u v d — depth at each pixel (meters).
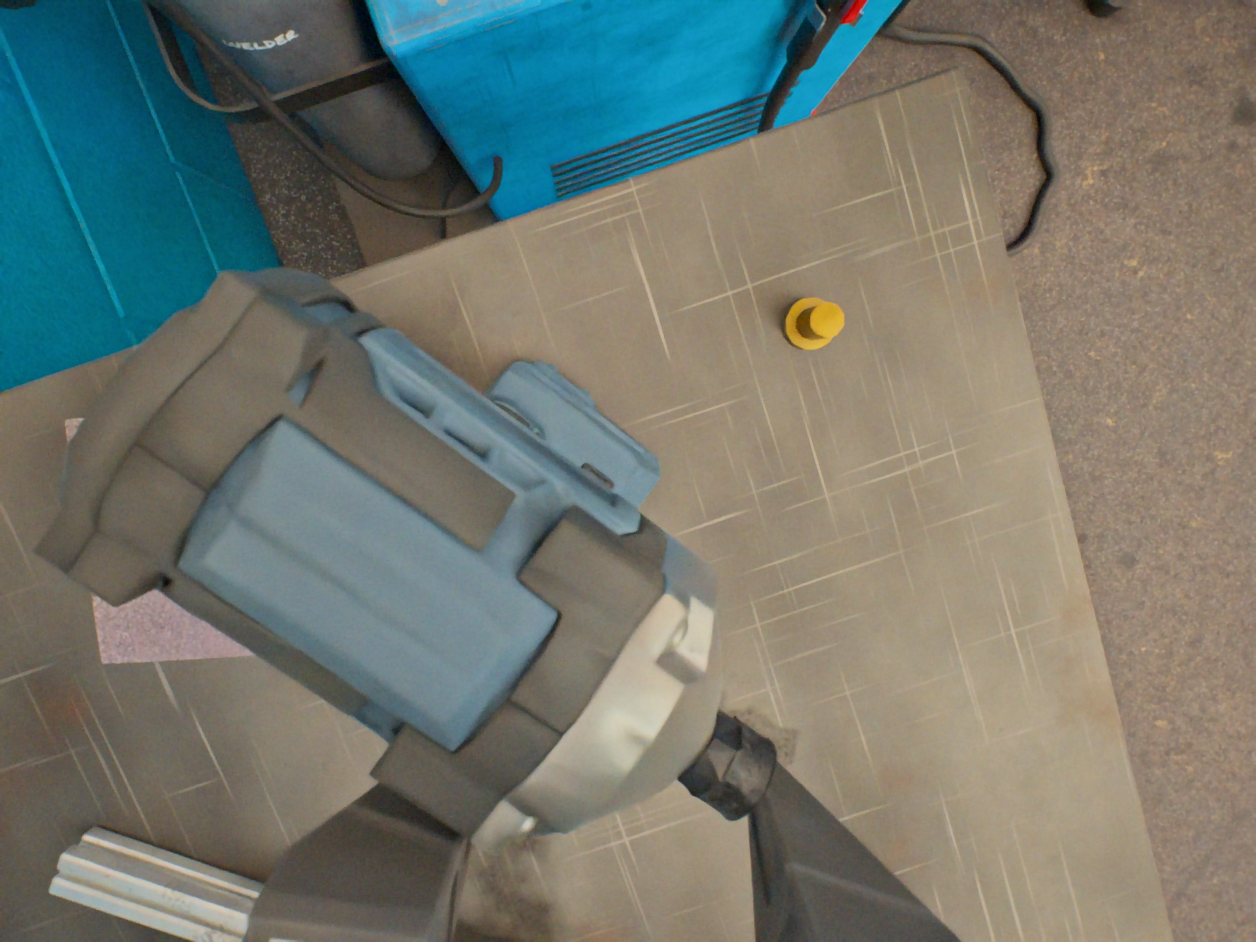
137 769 0.304
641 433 0.291
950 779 0.317
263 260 1.018
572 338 0.284
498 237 0.278
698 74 0.649
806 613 0.304
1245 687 1.244
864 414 0.293
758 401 0.290
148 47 0.889
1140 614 1.218
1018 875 0.326
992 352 0.291
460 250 0.278
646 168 0.909
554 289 0.281
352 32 0.613
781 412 0.291
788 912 0.116
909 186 0.280
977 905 0.327
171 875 0.302
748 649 0.305
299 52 0.579
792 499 0.297
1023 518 0.301
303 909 0.095
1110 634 1.221
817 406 0.291
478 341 0.283
